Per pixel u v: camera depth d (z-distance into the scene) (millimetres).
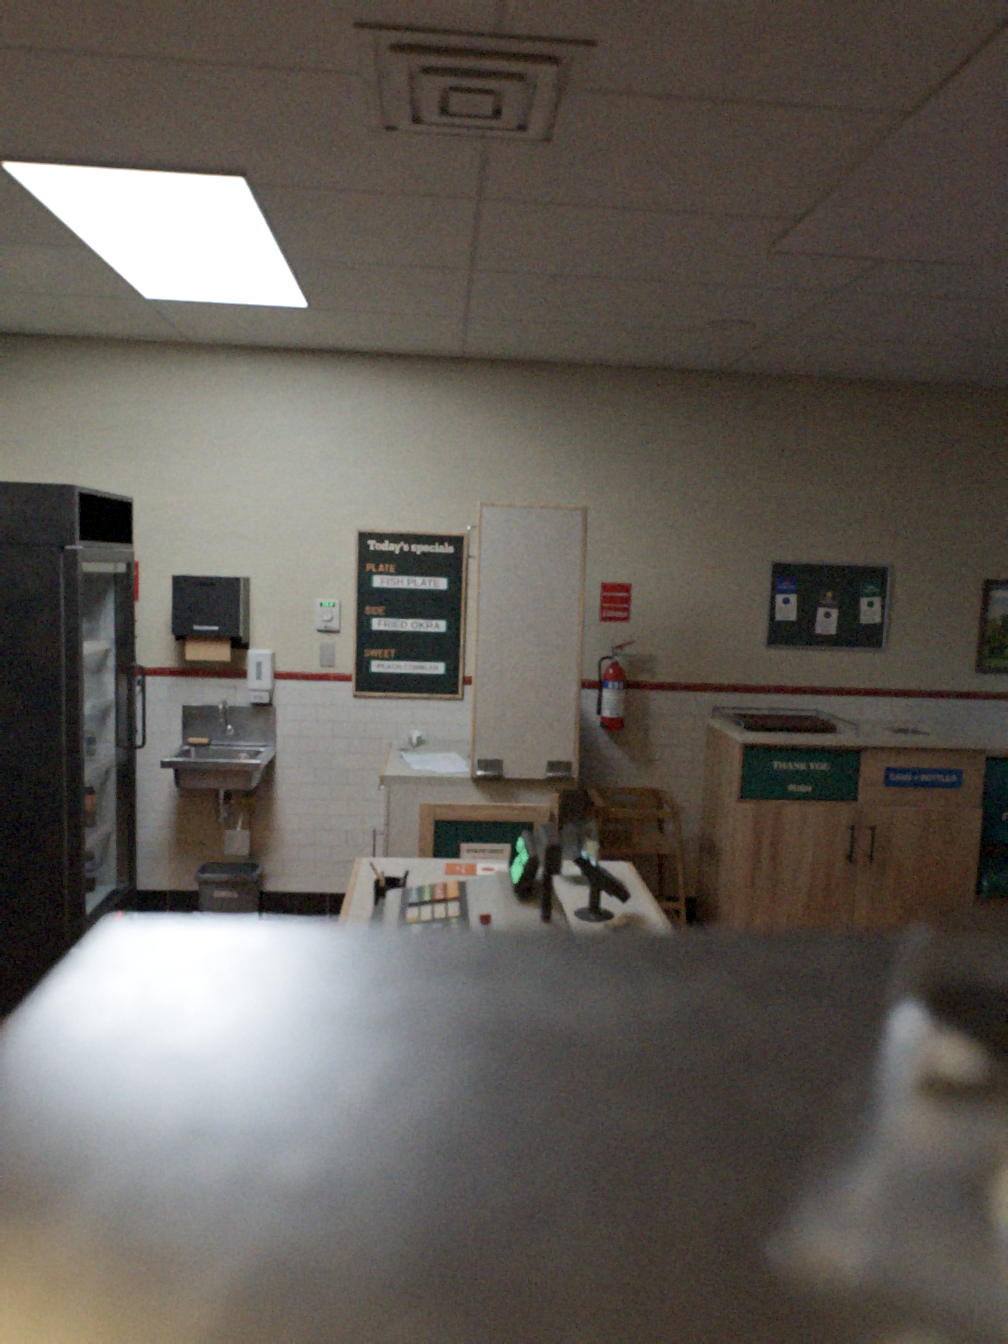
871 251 2777
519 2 1643
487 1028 383
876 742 4219
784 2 1614
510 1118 321
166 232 2843
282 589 4503
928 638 4742
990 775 4719
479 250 2935
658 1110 329
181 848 4610
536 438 4502
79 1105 319
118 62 1894
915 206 2434
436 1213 272
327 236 2860
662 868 4635
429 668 4573
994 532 4703
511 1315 236
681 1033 385
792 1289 248
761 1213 278
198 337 4240
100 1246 254
